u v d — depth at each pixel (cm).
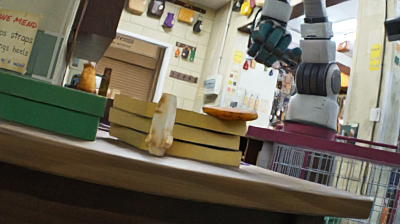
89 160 28.9
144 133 45.2
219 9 543.7
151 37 520.4
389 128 212.6
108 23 198.1
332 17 468.3
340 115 711.5
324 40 95.0
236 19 472.0
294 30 565.1
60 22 159.3
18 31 150.8
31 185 32.3
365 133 222.7
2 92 33.8
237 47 463.4
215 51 516.2
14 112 34.3
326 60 97.3
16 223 31.6
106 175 29.4
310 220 43.5
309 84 99.5
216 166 44.2
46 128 35.5
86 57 286.7
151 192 31.1
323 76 96.0
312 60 100.5
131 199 36.3
